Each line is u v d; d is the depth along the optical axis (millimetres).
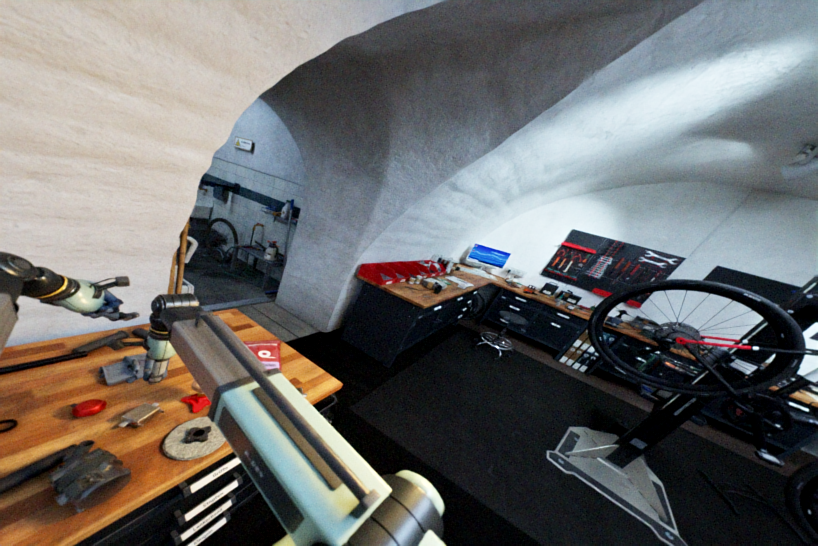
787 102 1435
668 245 3241
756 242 2895
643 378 1329
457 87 1409
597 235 3540
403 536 278
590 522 1475
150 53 623
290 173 3026
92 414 633
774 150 2020
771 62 1172
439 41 1191
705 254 3099
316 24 687
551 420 2236
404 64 1376
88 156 746
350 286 2424
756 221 2872
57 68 581
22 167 693
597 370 3508
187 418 703
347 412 1735
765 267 2892
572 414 2402
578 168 2466
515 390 2516
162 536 713
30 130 640
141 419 646
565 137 1746
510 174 2172
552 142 1778
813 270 2739
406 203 2004
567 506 1528
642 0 898
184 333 457
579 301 3785
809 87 1304
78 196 809
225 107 799
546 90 1289
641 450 1824
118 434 623
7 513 461
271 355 993
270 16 639
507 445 1840
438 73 1366
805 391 2698
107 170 798
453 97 1468
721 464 2307
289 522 299
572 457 1888
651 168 2642
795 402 2480
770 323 1084
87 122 683
